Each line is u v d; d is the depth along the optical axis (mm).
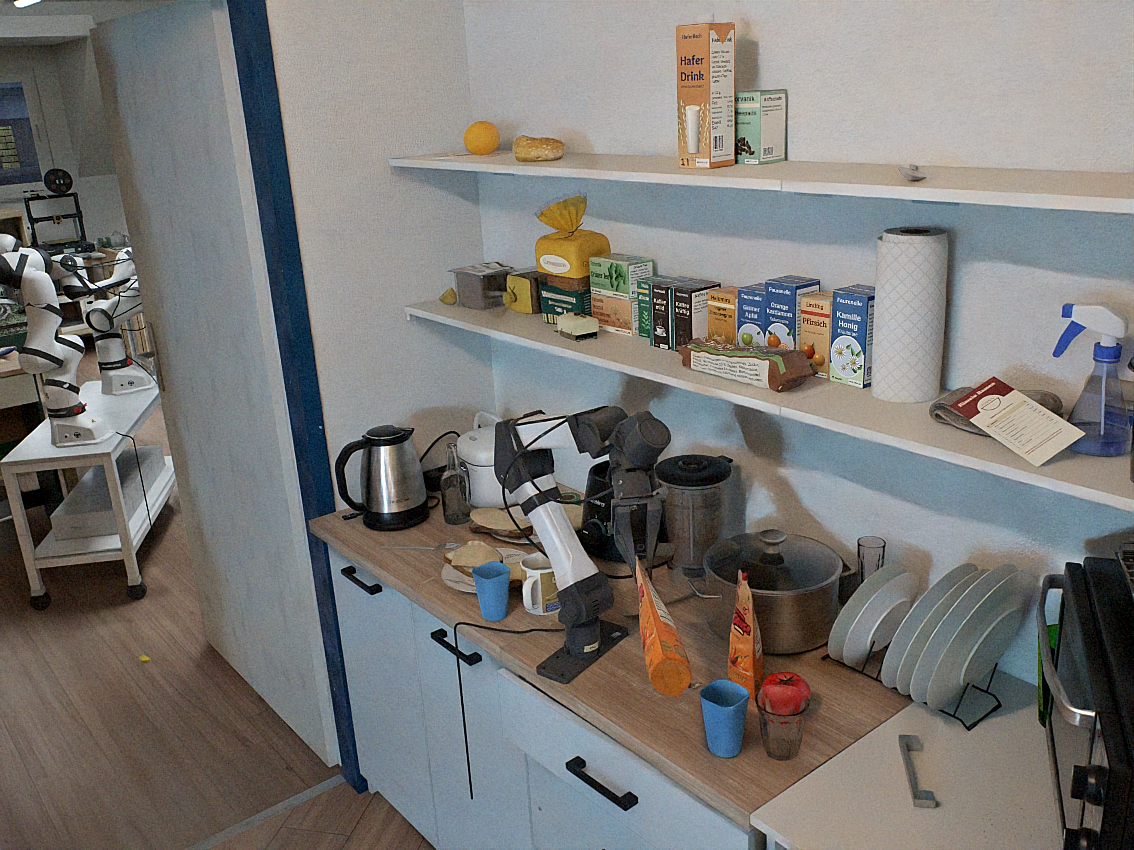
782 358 1678
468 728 2150
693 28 1682
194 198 2592
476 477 2429
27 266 3651
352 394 2486
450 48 2443
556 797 1925
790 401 1652
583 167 1899
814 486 1947
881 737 1568
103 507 3950
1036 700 1635
